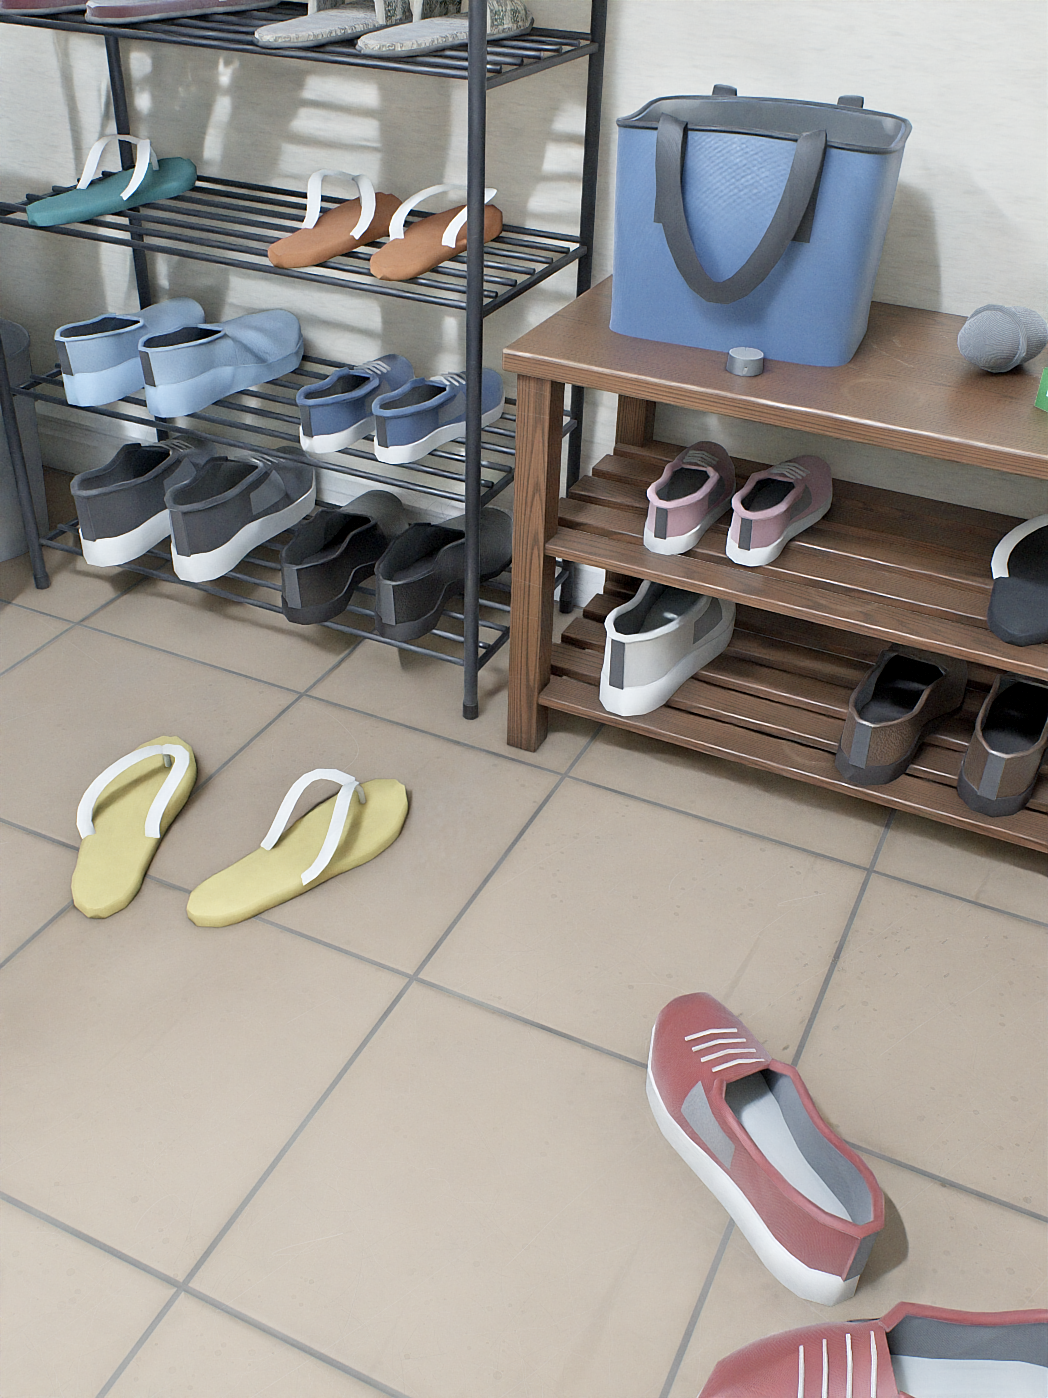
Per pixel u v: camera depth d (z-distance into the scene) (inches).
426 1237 38.48
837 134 48.78
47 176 69.75
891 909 50.39
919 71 49.88
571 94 55.88
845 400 44.96
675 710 55.59
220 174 65.17
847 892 51.09
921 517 55.51
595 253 58.93
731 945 48.56
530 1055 44.09
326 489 71.66
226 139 64.05
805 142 43.05
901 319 52.07
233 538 64.28
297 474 68.30
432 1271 37.61
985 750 49.32
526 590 53.52
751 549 50.86
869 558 52.09
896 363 48.03
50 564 70.09
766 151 44.25
